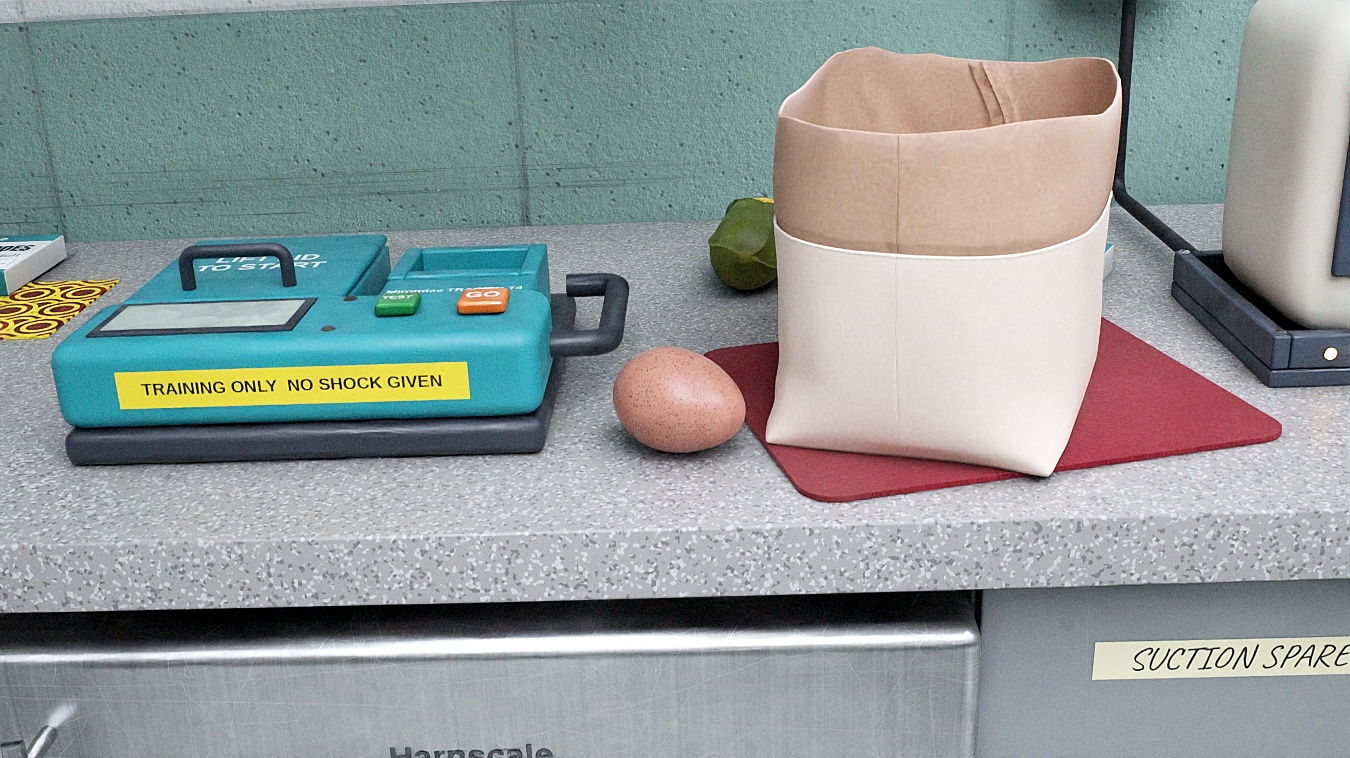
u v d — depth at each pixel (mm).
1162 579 723
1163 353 915
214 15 1259
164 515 755
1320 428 802
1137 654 784
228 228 1325
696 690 751
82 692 759
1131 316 997
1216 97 1266
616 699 754
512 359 788
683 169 1298
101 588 736
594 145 1292
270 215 1320
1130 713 798
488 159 1298
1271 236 890
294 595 735
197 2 1252
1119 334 952
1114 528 713
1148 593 771
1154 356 910
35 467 822
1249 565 719
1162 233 1113
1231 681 790
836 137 707
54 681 756
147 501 772
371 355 789
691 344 979
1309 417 817
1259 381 873
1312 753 806
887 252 712
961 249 699
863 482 751
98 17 1261
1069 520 712
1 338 1050
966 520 714
